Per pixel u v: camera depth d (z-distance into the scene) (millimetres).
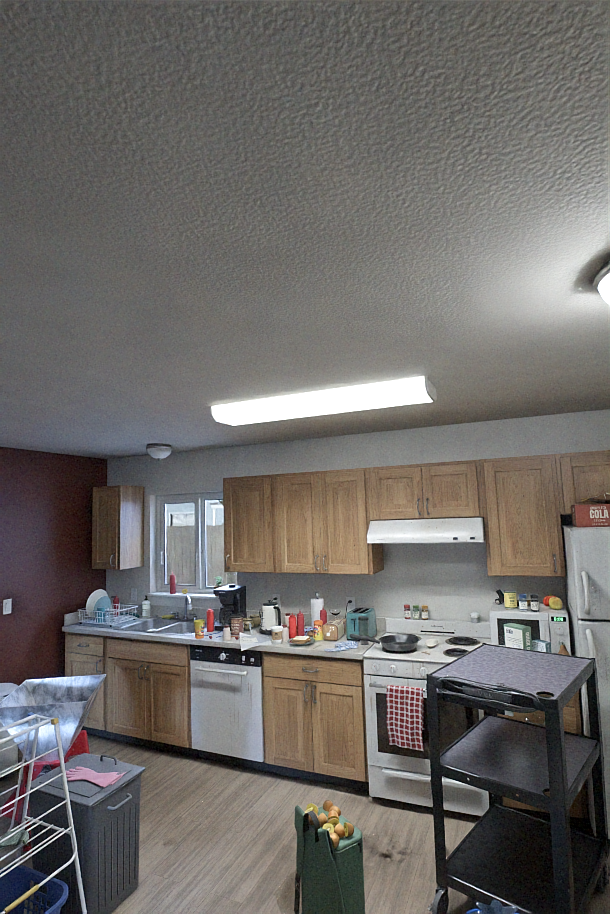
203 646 3583
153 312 1479
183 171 875
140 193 930
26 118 737
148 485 4703
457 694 2080
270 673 3347
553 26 617
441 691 2132
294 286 1344
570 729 2608
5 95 693
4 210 959
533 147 839
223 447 4401
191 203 968
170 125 768
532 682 2063
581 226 1086
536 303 1503
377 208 1006
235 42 632
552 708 1846
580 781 1968
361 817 2831
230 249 1144
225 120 763
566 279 1345
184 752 3676
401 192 956
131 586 4671
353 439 3917
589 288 1405
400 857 2474
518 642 2780
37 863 2192
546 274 1314
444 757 2205
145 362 1948
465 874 2079
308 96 723
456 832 2654
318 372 2174
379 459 3815
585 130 800
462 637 3330
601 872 2150
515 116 770
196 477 4488
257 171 883
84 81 679
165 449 4069
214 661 3534
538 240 1142
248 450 4295
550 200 990
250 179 904
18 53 629
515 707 1919
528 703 1907
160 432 3533
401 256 1202
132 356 1870
